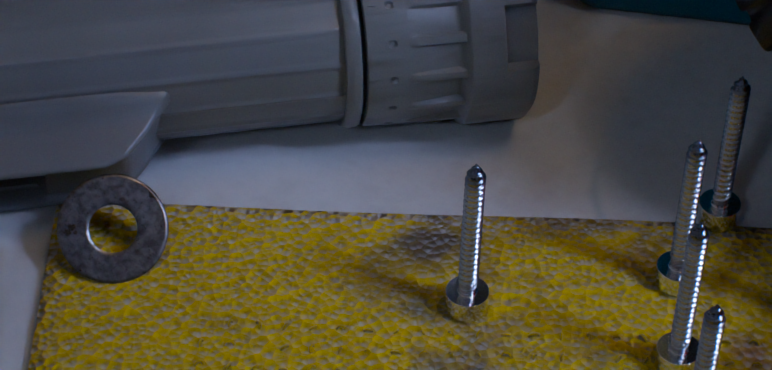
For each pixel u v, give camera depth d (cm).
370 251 51.1
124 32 50.2
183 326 49.2
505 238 51.5
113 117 50.3
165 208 51.9
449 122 54.7
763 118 55.2
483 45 51.2
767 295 50.4
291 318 49.5
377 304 49.9
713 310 44.1
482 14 51.1
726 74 56.3
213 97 50.9
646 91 55.8
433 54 51.3
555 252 51.2
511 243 51.4
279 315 49.5
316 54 51.0
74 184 51.5
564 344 49.2
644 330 49.6
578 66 56.4
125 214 51.7
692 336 48.7
